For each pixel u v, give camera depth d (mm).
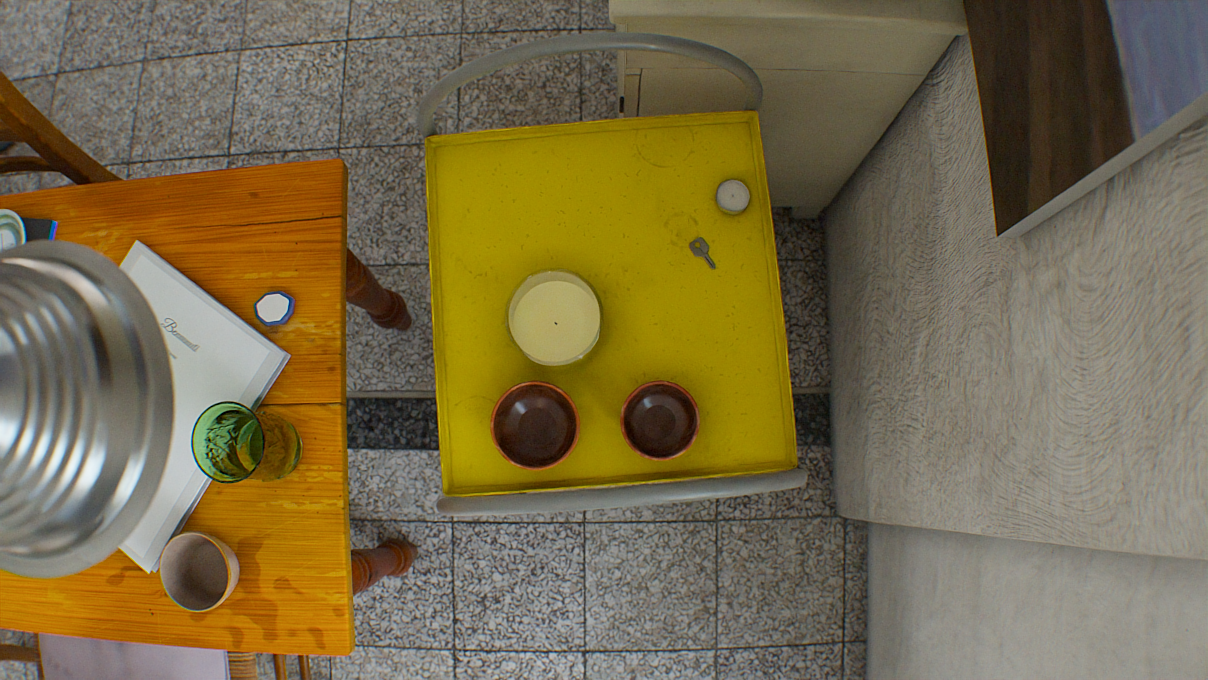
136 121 1974
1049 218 848
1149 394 662
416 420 1849
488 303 1073
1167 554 636
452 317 1072
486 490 1035
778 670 1749
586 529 1805
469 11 1978
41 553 525
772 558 1783
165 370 556
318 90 1963
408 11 1984
